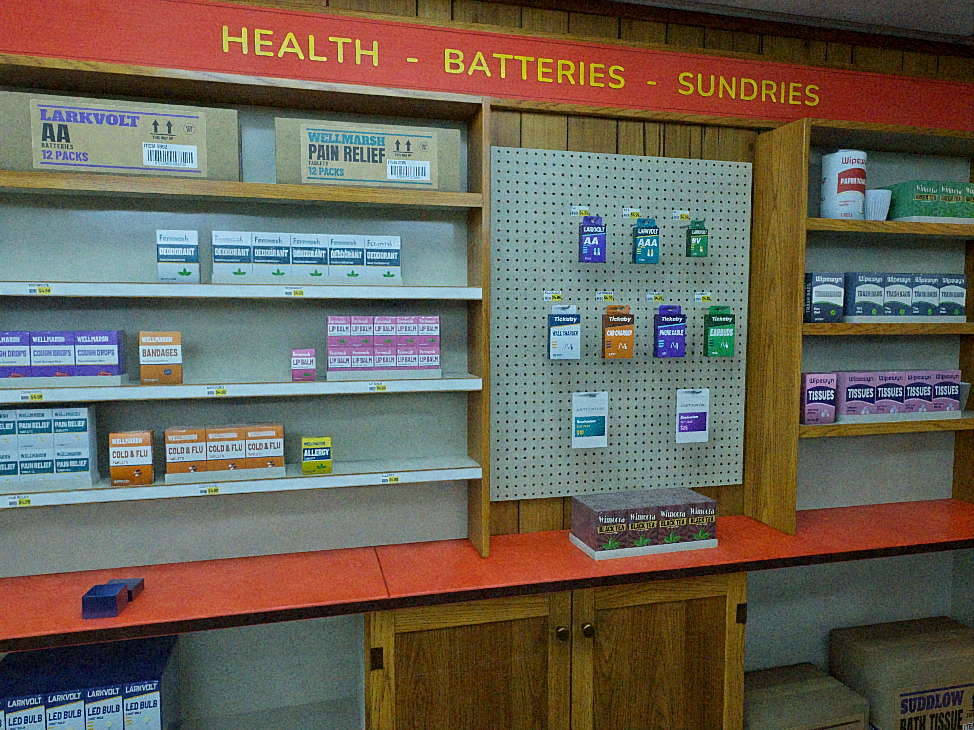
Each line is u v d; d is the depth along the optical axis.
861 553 1.827
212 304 1.680
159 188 1.486
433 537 1.868
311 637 1.804
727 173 1.999
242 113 1.665
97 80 1.495
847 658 2.131
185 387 1.530
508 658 1.620
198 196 1.598
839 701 1.974
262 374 1.722
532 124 1.860
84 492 1.494
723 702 1.782
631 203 1.930
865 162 1.959
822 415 1.956
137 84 1.519
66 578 1.608
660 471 2.018
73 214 1.590
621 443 1.979
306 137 1.571
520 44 1.804
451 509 1.875
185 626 1.405
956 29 2.073
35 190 1.528
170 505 1.691
